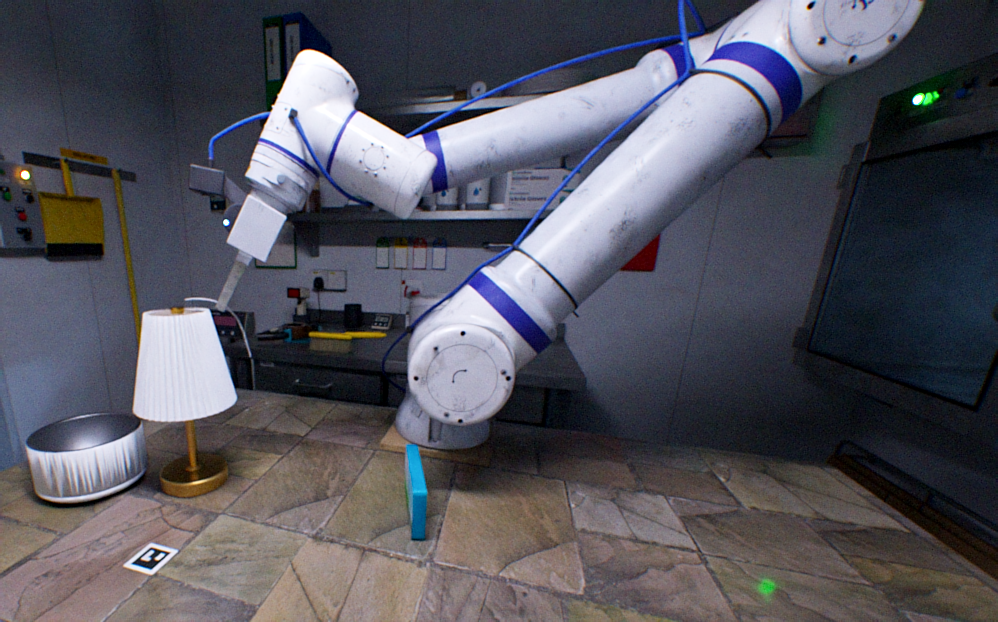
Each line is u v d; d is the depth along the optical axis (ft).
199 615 1.590
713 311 5.355
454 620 1.578
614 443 2.995
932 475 4.183
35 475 2.201
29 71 4.963
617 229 1.914
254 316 7.367
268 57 5.259
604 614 1.609
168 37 6.580
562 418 4.338
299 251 6.817
